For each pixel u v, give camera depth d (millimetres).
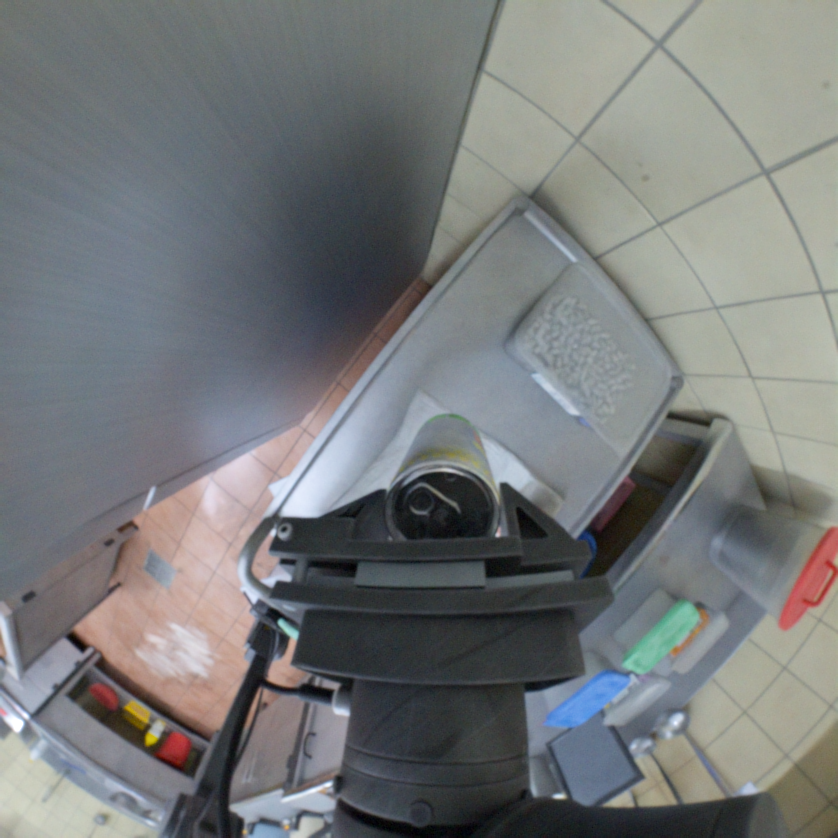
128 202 91
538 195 385
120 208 89
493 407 415
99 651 1342
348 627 73
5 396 77
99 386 146
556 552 102
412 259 752
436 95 222
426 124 262
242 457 1202
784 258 165
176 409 262
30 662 525
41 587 576
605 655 485
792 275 168
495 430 421
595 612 71
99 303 113
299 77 110
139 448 231
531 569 103
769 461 396
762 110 84
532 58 183
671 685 514
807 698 213
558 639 61
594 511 438
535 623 66
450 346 397
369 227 381
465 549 85
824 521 313
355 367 1179
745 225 180
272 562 1294
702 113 127
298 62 100
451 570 83
